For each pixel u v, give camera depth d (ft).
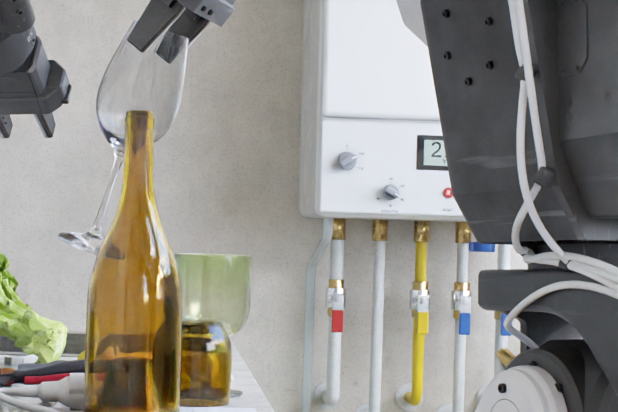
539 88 3.124
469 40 3.329
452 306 8.097
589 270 3.162
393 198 7.343
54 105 4.995
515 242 3.293
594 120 3.021
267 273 8.312
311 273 8.194
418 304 7.993
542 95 3.118
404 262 8.356
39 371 5.210
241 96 8.326
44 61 4.964
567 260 3.237
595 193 3.094
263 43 8.339
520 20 3.050
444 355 8.357
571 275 3.252
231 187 8.311
